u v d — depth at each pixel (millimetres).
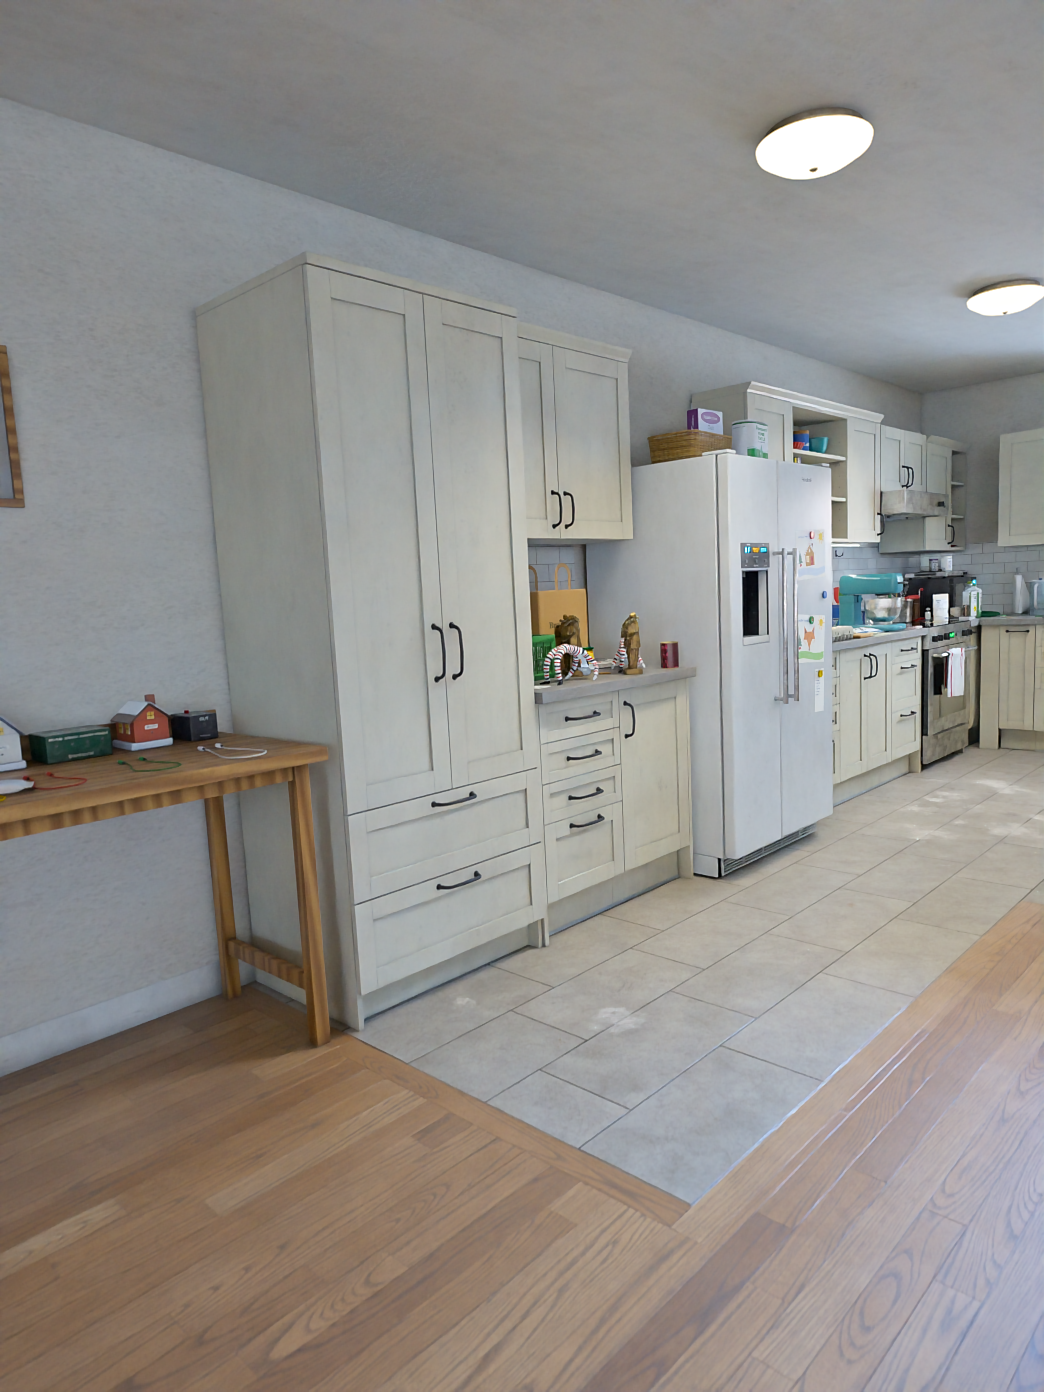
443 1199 1919
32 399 2492
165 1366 1531
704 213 3378
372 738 2643
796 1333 1535
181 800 2275
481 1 2105
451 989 2938
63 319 2538
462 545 2856
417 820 2784
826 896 3626
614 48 2315
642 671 3580
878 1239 1743
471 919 2973
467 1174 1998
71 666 2603
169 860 2846
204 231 2817
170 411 2771
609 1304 1617
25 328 2470
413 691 2745
